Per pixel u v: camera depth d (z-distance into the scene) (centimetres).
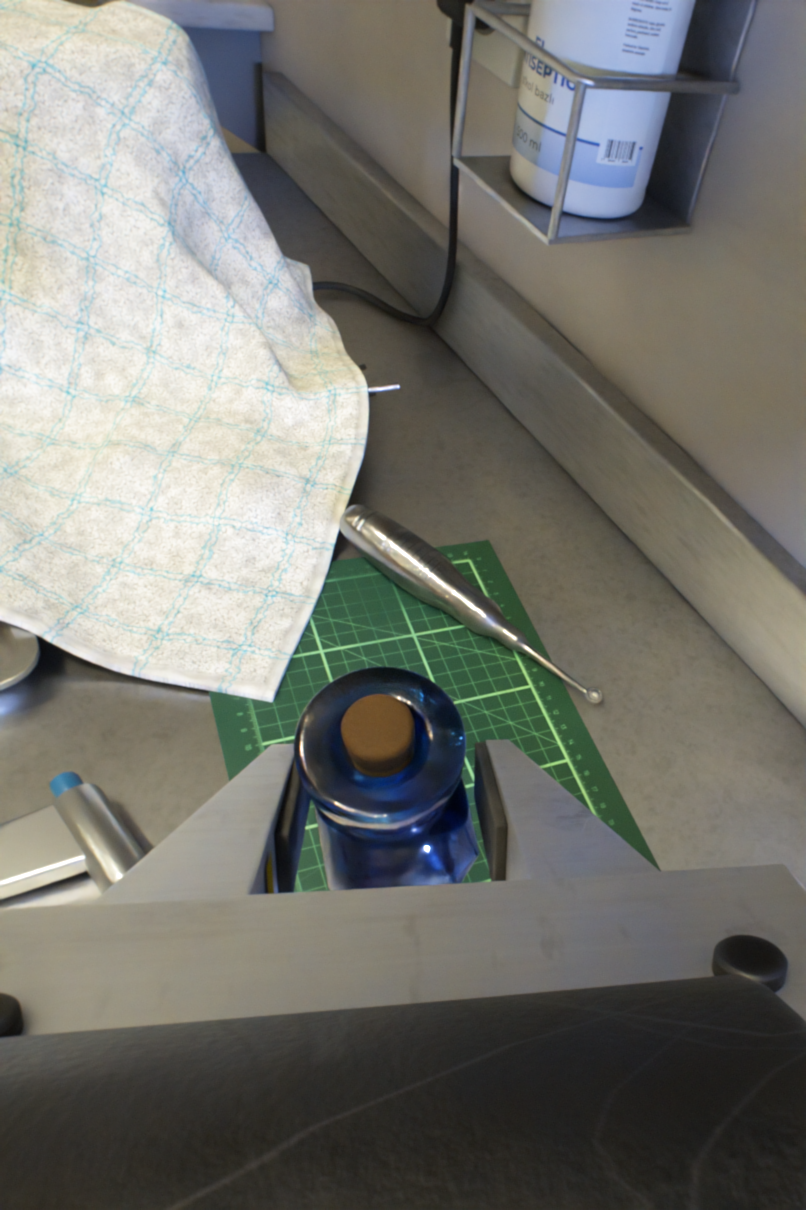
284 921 7.1
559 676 45.9
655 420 52.8
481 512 54.2
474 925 7.2
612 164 40.2
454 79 53.0
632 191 42.0
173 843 11.0
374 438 56.6
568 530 55.0
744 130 40.5
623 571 53.6
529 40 36.5
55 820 34.0
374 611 46.6
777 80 38.2
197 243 52.9
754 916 7.6
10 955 6.4
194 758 38.9
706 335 47.0
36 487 46.7
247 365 52.9
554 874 10.7
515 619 48.5
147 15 49.1
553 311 57.3
